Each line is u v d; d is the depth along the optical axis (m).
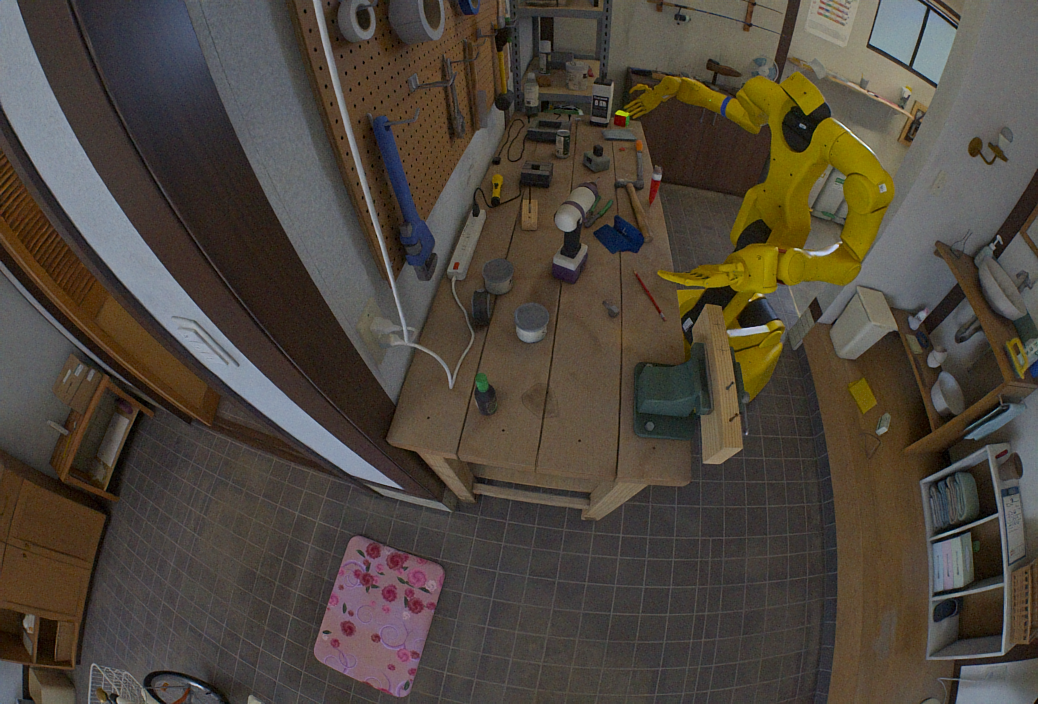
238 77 0.252
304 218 0.415
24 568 0.505
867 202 0.520
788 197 0.777
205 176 0.249
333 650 1.017
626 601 1.140
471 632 1.104
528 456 0.683
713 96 1.077
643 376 0.699
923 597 0.632
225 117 0.251
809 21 1.513
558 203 1.136
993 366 0.723
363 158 0.485
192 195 0.240
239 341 0.407
